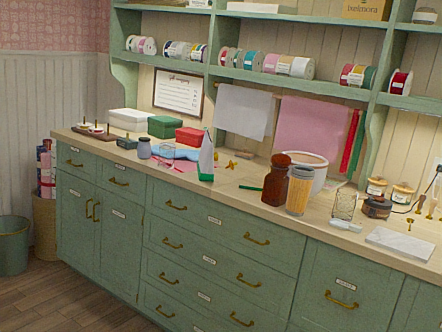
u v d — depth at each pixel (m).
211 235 1.812
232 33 2.142
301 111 1.876
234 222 1.726
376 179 1.835
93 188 2.270
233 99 2.080
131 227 2.149
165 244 2.016
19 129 2.649
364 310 1.451
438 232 1.531
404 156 1.817
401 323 1.373
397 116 1.802
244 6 1.915
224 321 1.873
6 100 2.528
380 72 1.592
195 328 2.007
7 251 2.524
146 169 1.944
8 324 2.207
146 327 2.285
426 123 1.735
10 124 2.593
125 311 2.395
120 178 2.121
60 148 2.384
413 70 1.723
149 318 2.337
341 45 1.883
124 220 2.173
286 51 2.052
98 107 3.048
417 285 1.315
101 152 2.124
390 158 1.855
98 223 2.311
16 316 2.271
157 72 2.597
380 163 1.886
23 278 2.600
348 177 1.810
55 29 2.633
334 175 2.017
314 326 1.585
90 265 2.448
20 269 2.634
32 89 2.634
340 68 1.907
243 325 1.764
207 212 1.806
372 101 1.633
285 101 1.911
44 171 2.617
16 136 2.648
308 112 1.856
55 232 2.739
